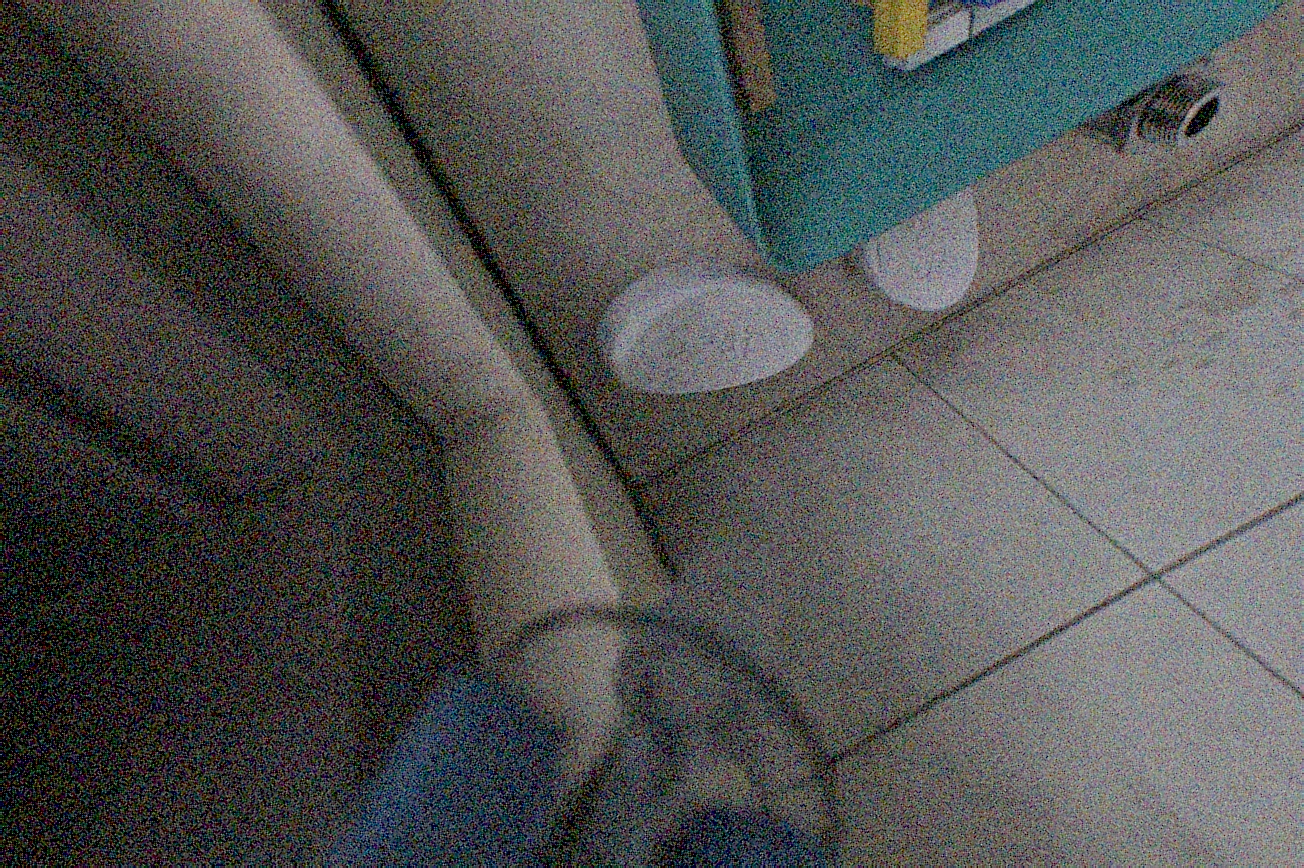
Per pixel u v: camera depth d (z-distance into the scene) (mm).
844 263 281
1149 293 300
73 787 83
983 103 205
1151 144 230
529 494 146
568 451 170
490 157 194
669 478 320
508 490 149
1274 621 205
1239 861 174
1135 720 199
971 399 294
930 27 206
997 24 226
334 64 131
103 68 96
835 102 224
